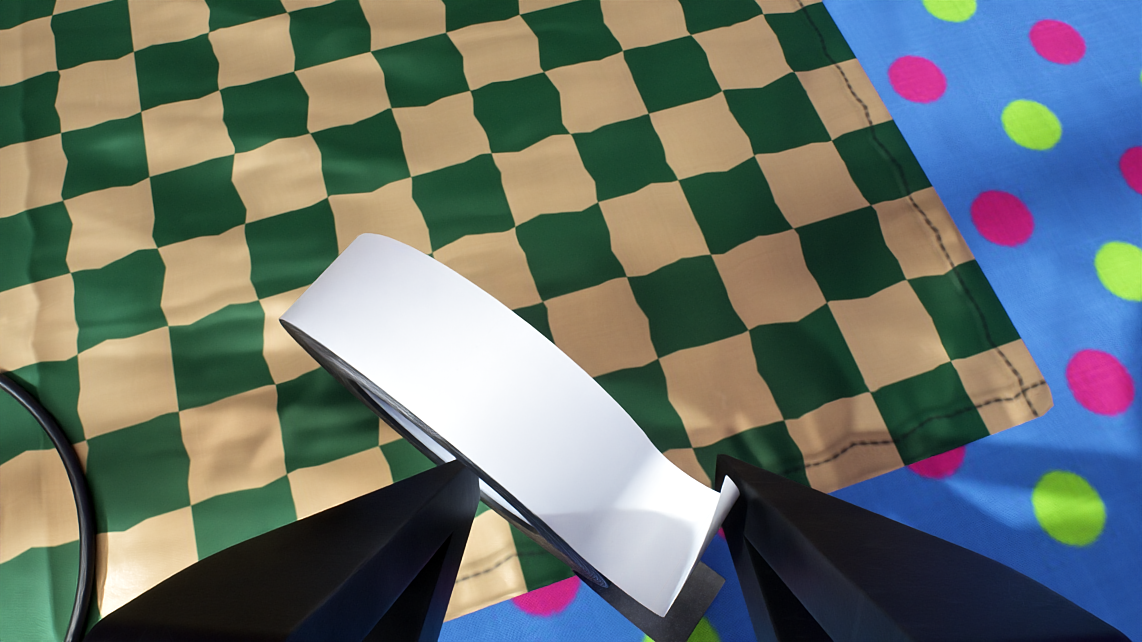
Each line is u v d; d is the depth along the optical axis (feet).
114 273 0.702
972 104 0.778
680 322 0.684
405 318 0.393
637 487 0.417
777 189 0.736
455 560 0.424
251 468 0.634
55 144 0.756
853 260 0.707
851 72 0.790
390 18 0.816
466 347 0.383
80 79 0.786
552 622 0.592
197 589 0.261
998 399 0.657
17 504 0.620
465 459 0.387
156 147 0.754
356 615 0.285
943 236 0.717
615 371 0.666
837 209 0.728
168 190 0.735
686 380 0.663
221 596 0.257
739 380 0.663
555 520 0.386
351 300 0.412
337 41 0.804
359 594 0.287
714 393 0.659
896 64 0.797
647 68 0.791
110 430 0.646
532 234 0.717
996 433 0.648
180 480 0.630
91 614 0.590
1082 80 0.790
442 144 0.755
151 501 0.623
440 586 0.397
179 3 0.825
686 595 0.592
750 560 0.395
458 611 0.592
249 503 0.623
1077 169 0.749
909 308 0.689
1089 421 0.652
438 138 0.758
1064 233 0.721
